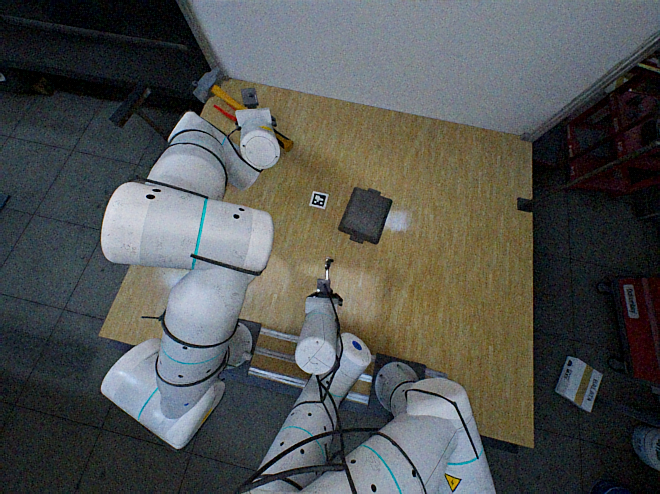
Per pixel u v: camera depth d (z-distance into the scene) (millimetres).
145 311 876
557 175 1939
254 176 626
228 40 990
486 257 952
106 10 1089
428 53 861
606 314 1646
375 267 934
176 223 256
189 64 1272
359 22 816
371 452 340
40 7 1146
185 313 303
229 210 298
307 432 423
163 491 1344
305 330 568
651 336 1332
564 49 757
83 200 1814
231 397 1475
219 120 1110
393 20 788
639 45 706
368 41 868
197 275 313
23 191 1827
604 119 2100
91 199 1818
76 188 1841
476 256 952
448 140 1100
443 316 887
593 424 1466
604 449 1431
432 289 914
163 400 389
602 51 740
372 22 807
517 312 896
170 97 2091
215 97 1146
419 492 318
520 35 748
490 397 817
